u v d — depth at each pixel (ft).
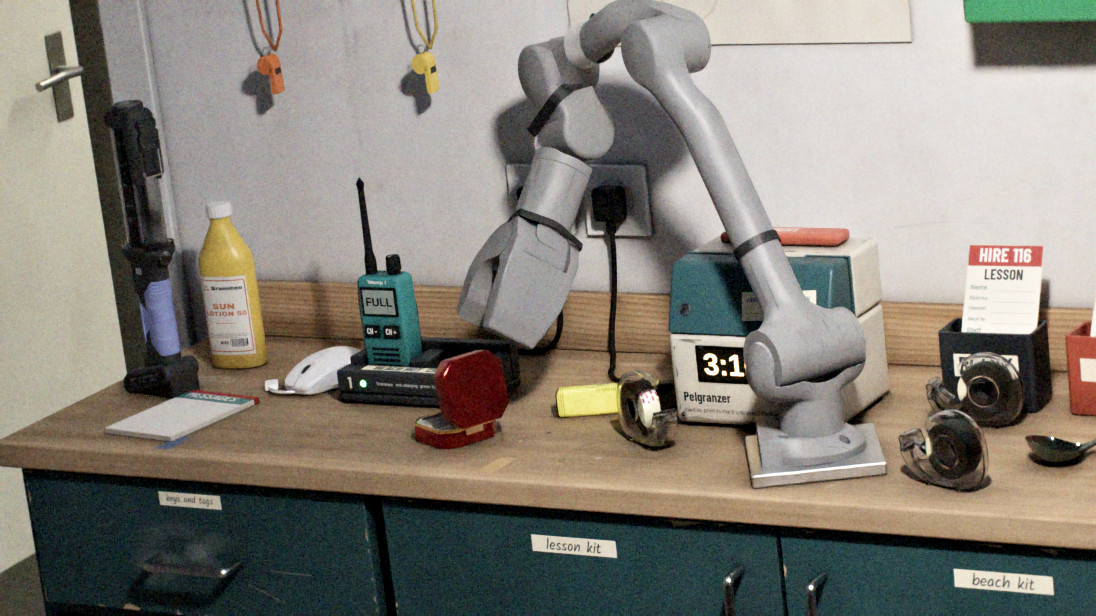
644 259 11.350
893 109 10.659
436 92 11.602
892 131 10.686
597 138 10.667
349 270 12.053
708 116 9.971
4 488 16.574
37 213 16.771
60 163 16.943
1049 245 10.510
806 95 10.815
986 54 10.424
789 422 9.810
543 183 10.605
